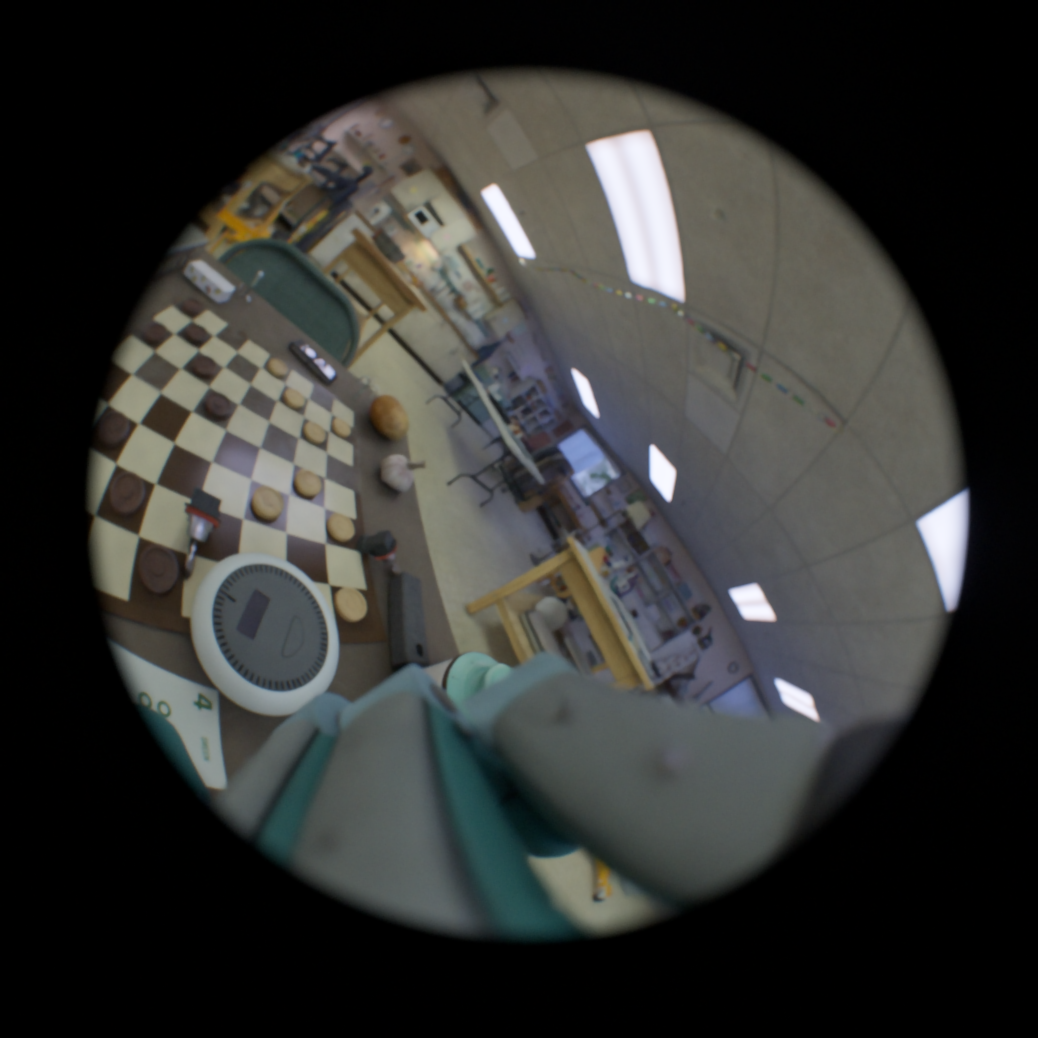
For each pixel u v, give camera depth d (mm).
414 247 2659
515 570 2727
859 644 714
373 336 1267
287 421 215
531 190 1306
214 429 118
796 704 1759
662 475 3935
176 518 71
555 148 678
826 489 923
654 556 4950
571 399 6796
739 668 3430
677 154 320
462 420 4578
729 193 353
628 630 1321
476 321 4217
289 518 177
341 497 254
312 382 281
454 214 2258
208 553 91
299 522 186
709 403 1758
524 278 3357
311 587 143
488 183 1543
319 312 361
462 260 3155
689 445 2526
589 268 1840
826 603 1131
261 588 105
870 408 431
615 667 1111
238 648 71
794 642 1734
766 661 2632
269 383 199
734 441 1712
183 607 58
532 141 681
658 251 1052
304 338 294
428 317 3363
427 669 183
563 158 749
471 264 3273
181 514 76
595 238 1399
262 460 167
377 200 1723
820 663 1242
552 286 2808
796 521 1327
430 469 2271
